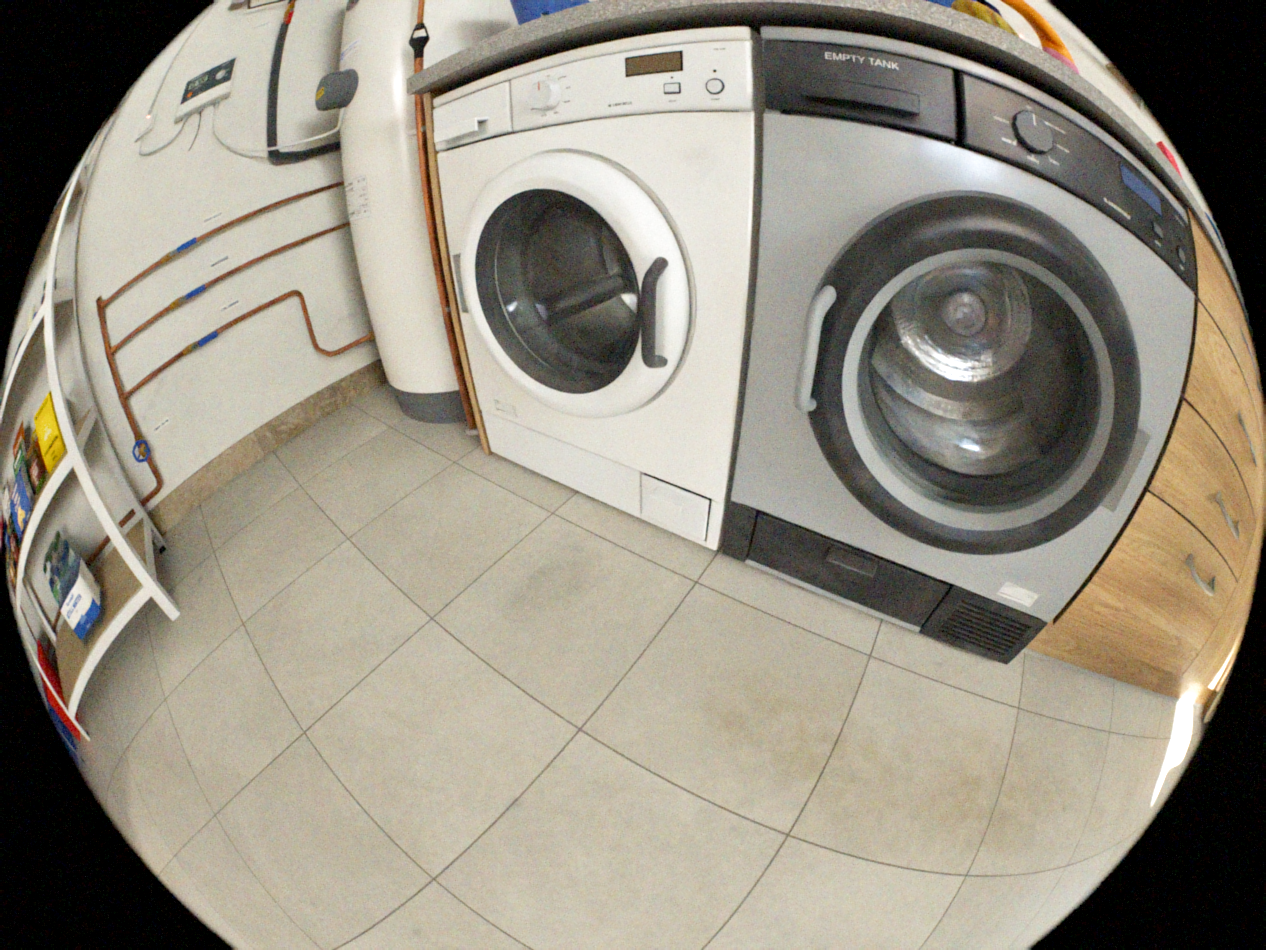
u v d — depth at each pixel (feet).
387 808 1.427
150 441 2.455
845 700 1.883
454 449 3.686
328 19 1.732
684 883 1.234
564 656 2.187
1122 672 1.295
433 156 2.130
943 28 0.523
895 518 1.682
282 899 0.706
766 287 1.639
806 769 1.624
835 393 1.582
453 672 2.084
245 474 3.496
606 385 2.255
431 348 3.506
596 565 2.680
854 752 1.650
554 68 1.441
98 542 1.859
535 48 1.401
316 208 3.237
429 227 2.731
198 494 3.083
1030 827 0.919
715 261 1.695
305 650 2.081
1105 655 1.405
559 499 3.159
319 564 2.635
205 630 2.029
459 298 2.733
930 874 0.988
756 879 1.213
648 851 1.372
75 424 1.425
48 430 0.732
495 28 2.091
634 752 1.767
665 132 1.453
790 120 1.182
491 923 1.021
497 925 1.016
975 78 0.650
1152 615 0.948
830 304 1.360
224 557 2.604
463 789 1.576
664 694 2.006
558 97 1.517
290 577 2.520
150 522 2.408
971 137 0.829
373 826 1.328
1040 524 1.264
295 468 3.546
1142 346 0.734
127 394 1.995
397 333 3.436
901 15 0.579
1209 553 0.518
